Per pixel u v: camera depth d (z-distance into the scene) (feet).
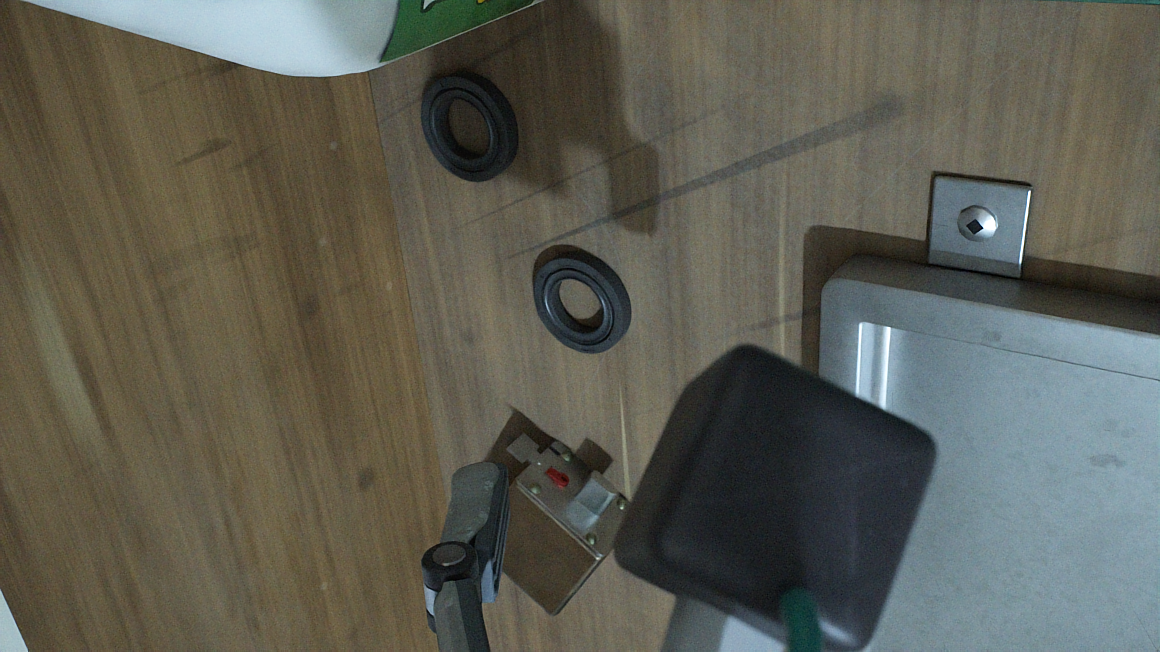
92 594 1.082
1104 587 1.041
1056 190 0.908
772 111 1.012
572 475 1.356
